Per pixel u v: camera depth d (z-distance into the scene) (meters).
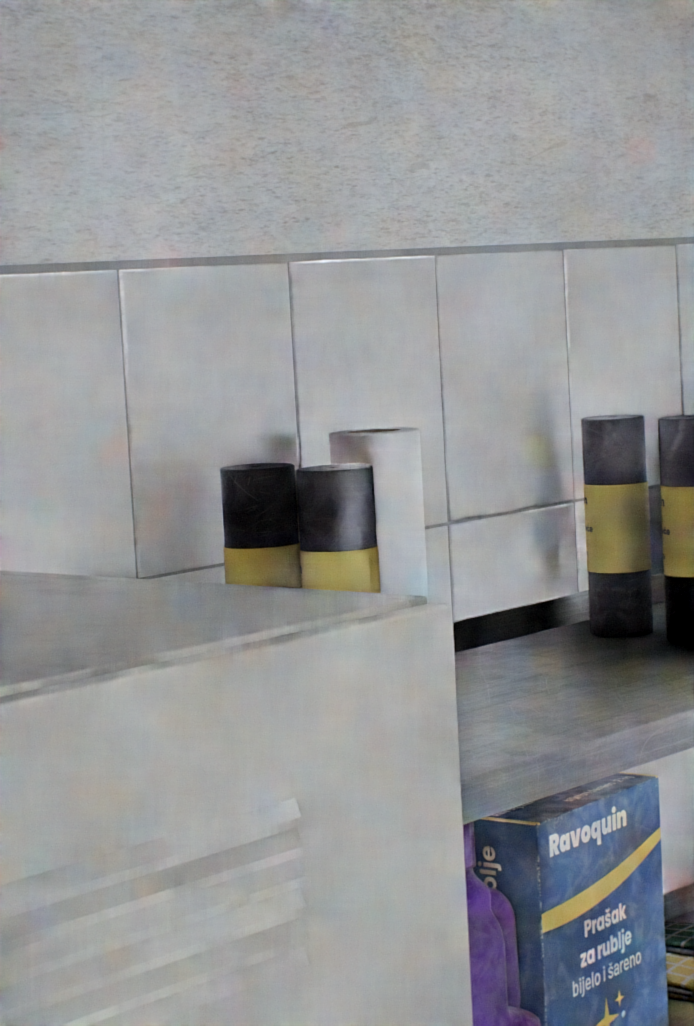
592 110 2.401
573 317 2.385
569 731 1.835
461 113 2.242
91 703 1.286
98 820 1.292
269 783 1.394
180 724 1.337
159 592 1.625
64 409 1.875
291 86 2.063
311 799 1.422
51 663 1.338
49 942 1.266
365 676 1.457
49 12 1.853
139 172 1.929
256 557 1.888
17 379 1.837
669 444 2.211
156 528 1.953
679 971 2.277
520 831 1.934
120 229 1.915
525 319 2.326
